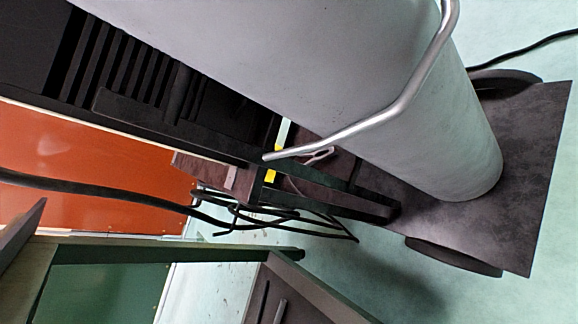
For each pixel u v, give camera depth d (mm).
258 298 864
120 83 257
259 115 375
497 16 700
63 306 1345
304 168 376
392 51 167
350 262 854
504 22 683
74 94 590
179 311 1834
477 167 376
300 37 137
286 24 130
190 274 1855
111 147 1385
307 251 1019
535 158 455
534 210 438
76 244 523
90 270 1402
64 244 510
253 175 350
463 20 772
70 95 586
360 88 179
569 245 491
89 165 1332
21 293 339
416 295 674
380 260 775
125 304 1546
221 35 130
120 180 1435
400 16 156
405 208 613
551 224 517
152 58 273
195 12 118
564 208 509
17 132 1143
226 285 1428
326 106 191
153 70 296
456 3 167
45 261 429
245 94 198
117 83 256
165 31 131
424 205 581
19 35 208
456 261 472
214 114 329
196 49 142
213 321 1435
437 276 648
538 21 625
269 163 330
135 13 121
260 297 858
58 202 1271
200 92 312
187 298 1786
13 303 318
